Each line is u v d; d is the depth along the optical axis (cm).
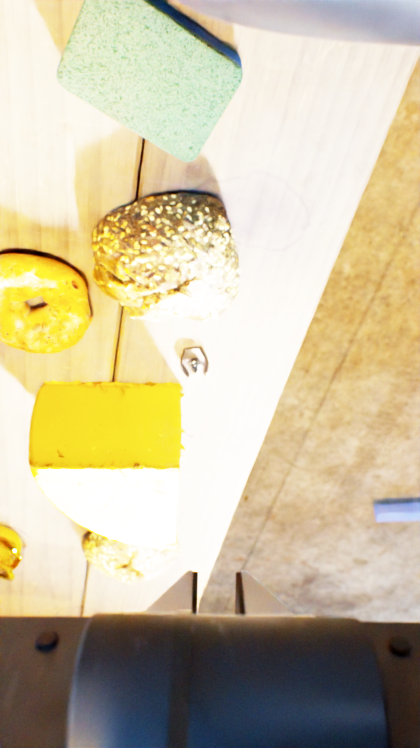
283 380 54.4
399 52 36.4
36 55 36.8
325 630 14.4
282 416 169.4
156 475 48.1
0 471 63.8
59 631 16.9
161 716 12.8
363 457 180.7
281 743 12.7
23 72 37.5
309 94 38.1
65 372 54.2
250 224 44.1
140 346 52.0
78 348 52.3
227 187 42.2
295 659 13.6
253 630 14.4
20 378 54.8
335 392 162.8
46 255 46.1
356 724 12.8
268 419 57.9
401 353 153.2
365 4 11.9
